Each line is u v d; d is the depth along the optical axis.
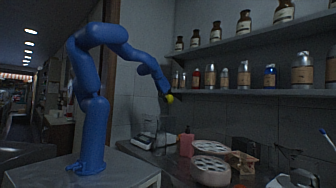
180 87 1.309
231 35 1.175
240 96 1.087
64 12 2.586
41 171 0.639
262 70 1.003
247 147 0.879
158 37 1.524
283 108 0.912
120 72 1.253
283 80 0.922
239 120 1.080
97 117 0.637
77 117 1.936
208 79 1.115
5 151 1.484
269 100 0.963
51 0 2.298
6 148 1.510
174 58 1.417
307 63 0.729
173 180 0.684
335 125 0.777
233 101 1.120
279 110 0.924
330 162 0.782
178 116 1.511
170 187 0.748
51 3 2.373
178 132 1.494
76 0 2.226
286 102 0.905
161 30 1.550
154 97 1.494
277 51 0.956
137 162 0.748
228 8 1.215
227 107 1.150
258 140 0.990
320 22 0.735
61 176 0.604
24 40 4.275
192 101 1.396
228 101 1.147
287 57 0.920
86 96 0.724
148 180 0.631
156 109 1.512
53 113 2.498
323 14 0.690
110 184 0.560
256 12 1.064
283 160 0.899
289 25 0.764
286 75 0.915
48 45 4.518
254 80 1.031
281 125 0.913
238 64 1.117
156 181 0.679
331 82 0.680
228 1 1.221
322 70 0.819
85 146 0.630
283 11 0.841
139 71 0.901
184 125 1.444
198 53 1.245
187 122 1.420
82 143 0.639
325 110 0.801
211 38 1.124
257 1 1.068
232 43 1.000
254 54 1.046
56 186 0.543
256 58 1.035
